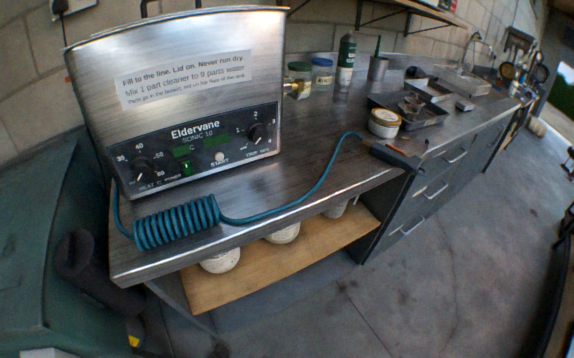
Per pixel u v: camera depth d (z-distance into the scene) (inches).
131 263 11.28
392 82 37.61
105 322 13.19
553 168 87.15
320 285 40.84
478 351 30.15
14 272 7.40
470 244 51.87
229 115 14.28
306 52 33.46
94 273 10.98
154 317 31.36
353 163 19.12
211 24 10.16
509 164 83.95
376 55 34.74
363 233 32.92
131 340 24.68
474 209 61.78
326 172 17.66
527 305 34.75
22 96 15.23
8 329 4.61
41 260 8.80
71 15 14.41
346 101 27.68
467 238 53.46
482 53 64.21
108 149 11.15
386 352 34.00
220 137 14.94
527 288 38.45
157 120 11.98
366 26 35.81
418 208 38.77
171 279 21.32
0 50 9.81
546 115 194.59
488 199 65.35
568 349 14.18
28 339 5.93
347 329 38.12
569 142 135.94
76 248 10.84
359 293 43.83
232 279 26.86
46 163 15.72
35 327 5.77
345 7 31.41
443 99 33.41
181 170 14.80
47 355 6.74
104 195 23.85
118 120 10.62
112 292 12.64
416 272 46.94
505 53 77.98
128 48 8.70
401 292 43.49
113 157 11.61
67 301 9.72
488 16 51.27
